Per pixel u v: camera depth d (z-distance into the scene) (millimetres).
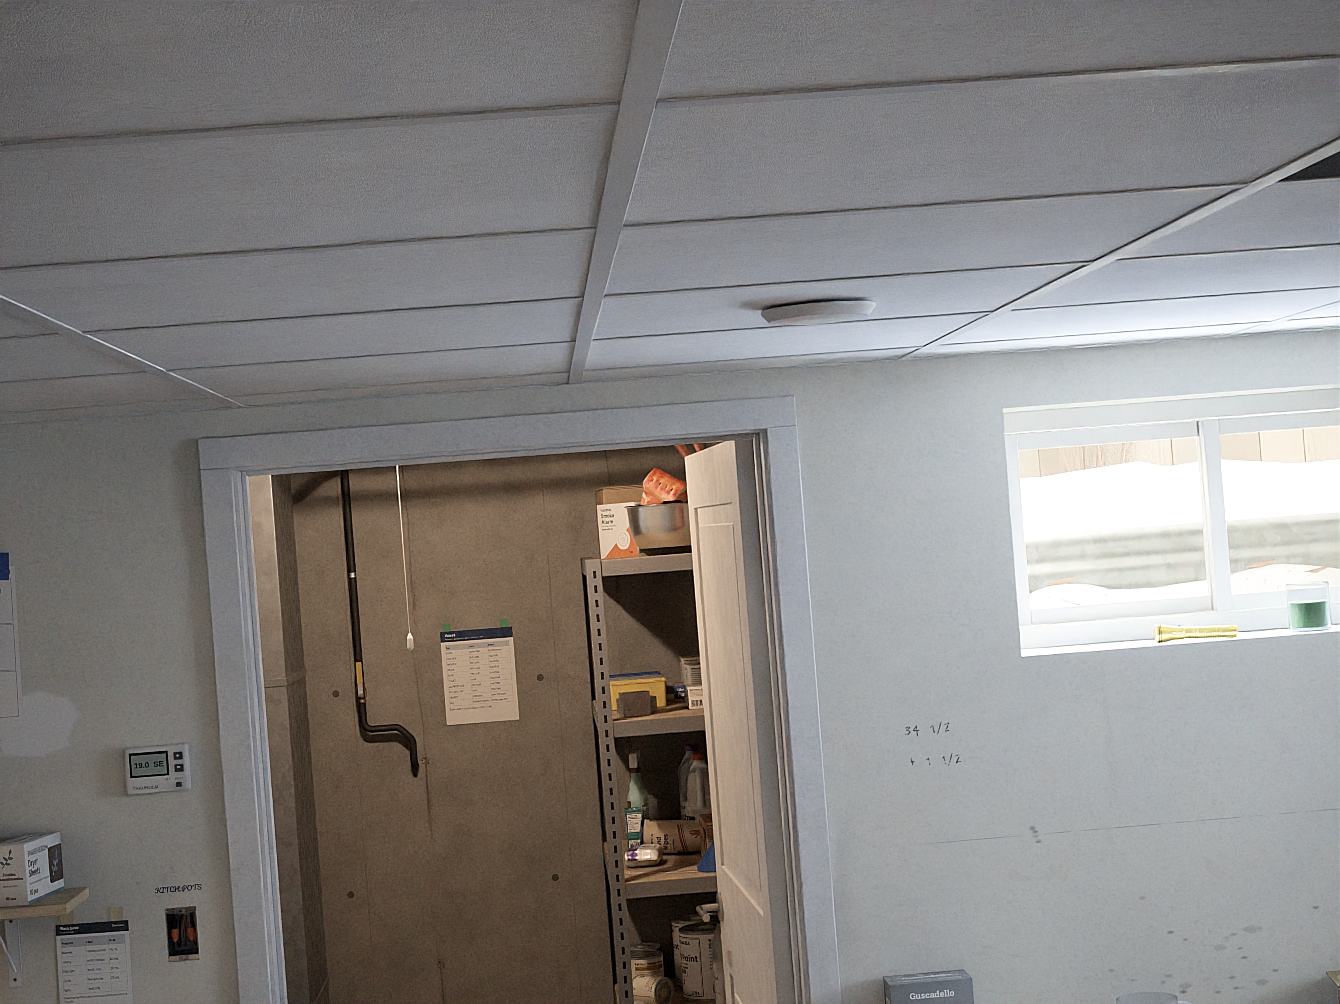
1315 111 1779
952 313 3377
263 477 6276
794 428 4265
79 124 1458
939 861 4284
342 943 6916
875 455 4287
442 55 1335
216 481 4204
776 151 1774
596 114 1560
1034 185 2075
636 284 2651
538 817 6954
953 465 4295
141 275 2230
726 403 4259
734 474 4432
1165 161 1987
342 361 3401
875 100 1587
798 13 1296
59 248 2003
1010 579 4299
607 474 6980
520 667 6957
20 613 4195
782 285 2764
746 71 1451
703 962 6570
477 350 3389
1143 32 1423
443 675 6941
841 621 4280
